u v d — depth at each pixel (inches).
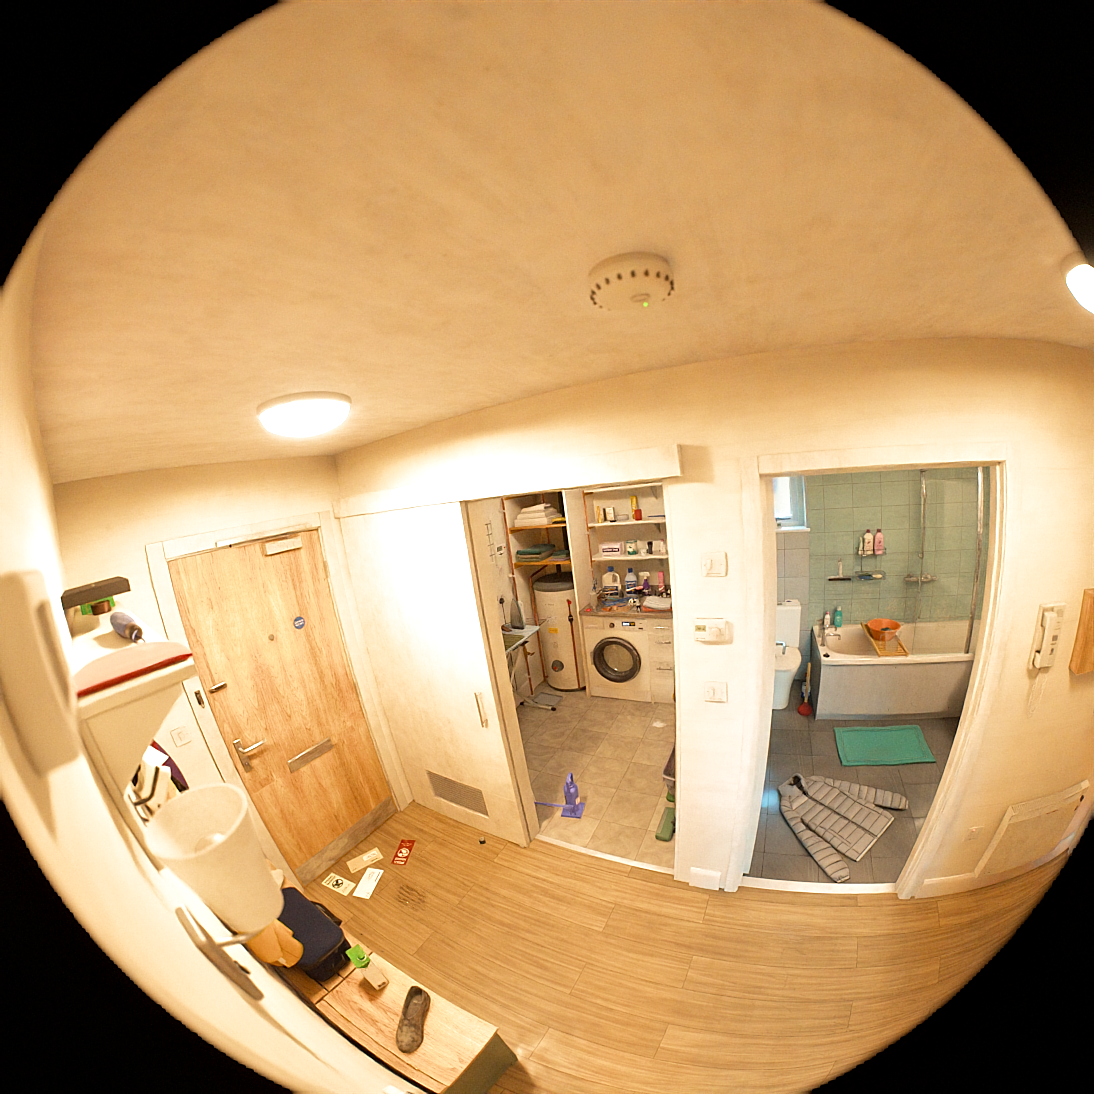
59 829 3.16
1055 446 27.71
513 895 67.83
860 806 69.57
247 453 61.53
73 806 5.11
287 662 74.02
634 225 18.10
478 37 6.25
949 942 27.87
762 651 51.81
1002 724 35.42
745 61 6.83
